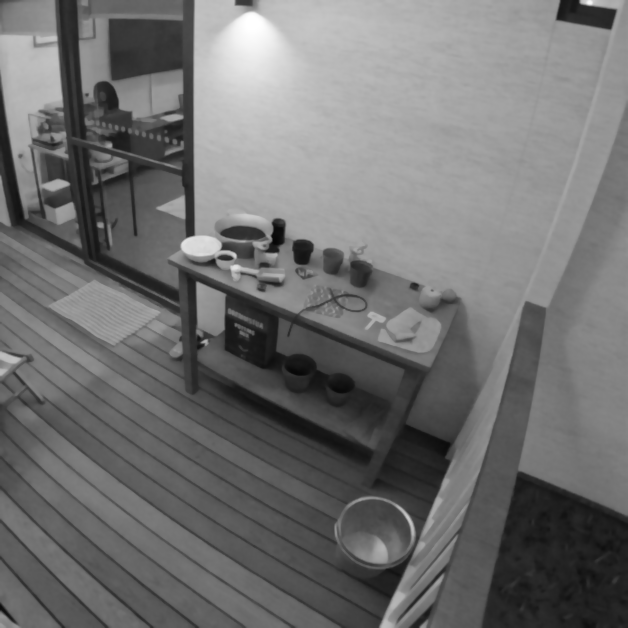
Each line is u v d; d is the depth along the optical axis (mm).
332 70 1679
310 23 1645
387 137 1669
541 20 1214
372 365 2148
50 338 2614
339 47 1625
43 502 1695
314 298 1703
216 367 2215
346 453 2025
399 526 1530
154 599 1394
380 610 1380
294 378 2008
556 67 1246
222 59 1926
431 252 1753
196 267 1856
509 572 1513
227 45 1883
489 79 1381
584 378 1563
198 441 2060
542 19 1211
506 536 1648
